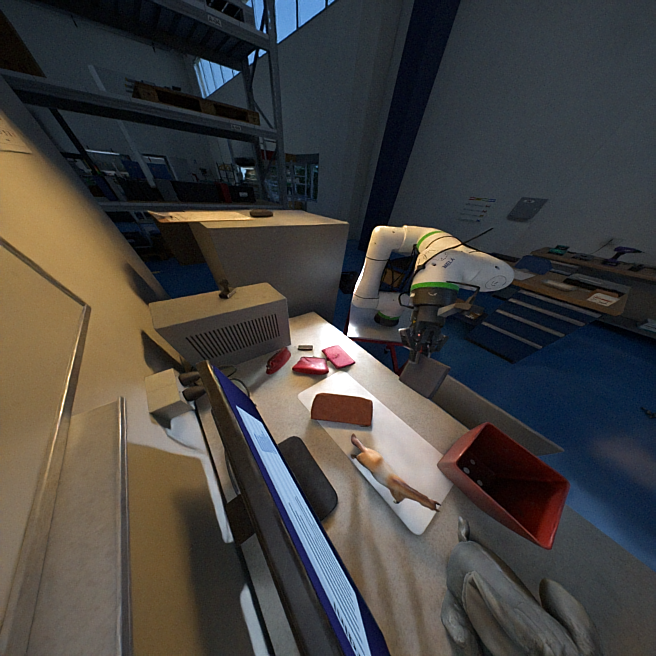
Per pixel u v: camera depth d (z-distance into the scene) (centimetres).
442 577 40.0
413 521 46.1
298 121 522.5
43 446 18.0
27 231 35.2
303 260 93.5
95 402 28.0
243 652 27.8
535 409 146.6
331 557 28.6
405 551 42.5
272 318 70.7
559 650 25.3
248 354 78.4
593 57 198.5
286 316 74.2
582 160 229.4
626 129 202.2
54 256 38.7
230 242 69.9
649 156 199.6
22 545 13.5
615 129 206.5
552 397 156.9
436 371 40.7
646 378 183.3
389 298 102.1
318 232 86.9
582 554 44.1
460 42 258.0
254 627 32.9
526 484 48.5
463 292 313.0
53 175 63.8
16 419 17.2
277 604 36.0
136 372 43.3
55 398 21.6
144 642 17.9
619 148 209.5
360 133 376.3
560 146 236.4
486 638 29.4
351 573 39.5
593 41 195.0
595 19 189.7
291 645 32.9
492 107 262.4
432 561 41.6
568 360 195.9
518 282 149.5
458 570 37.3
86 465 18.3
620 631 36.4
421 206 385.9
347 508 47.4
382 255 81.6
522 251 304.2
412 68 253.0
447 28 233.9
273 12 193.4
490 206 307.9
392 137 306.7
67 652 11.3
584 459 120.3
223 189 276.9
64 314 30.3
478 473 55.1
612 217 231.4
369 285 94.1
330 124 455.2
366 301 101.9
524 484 48.8
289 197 712.3
